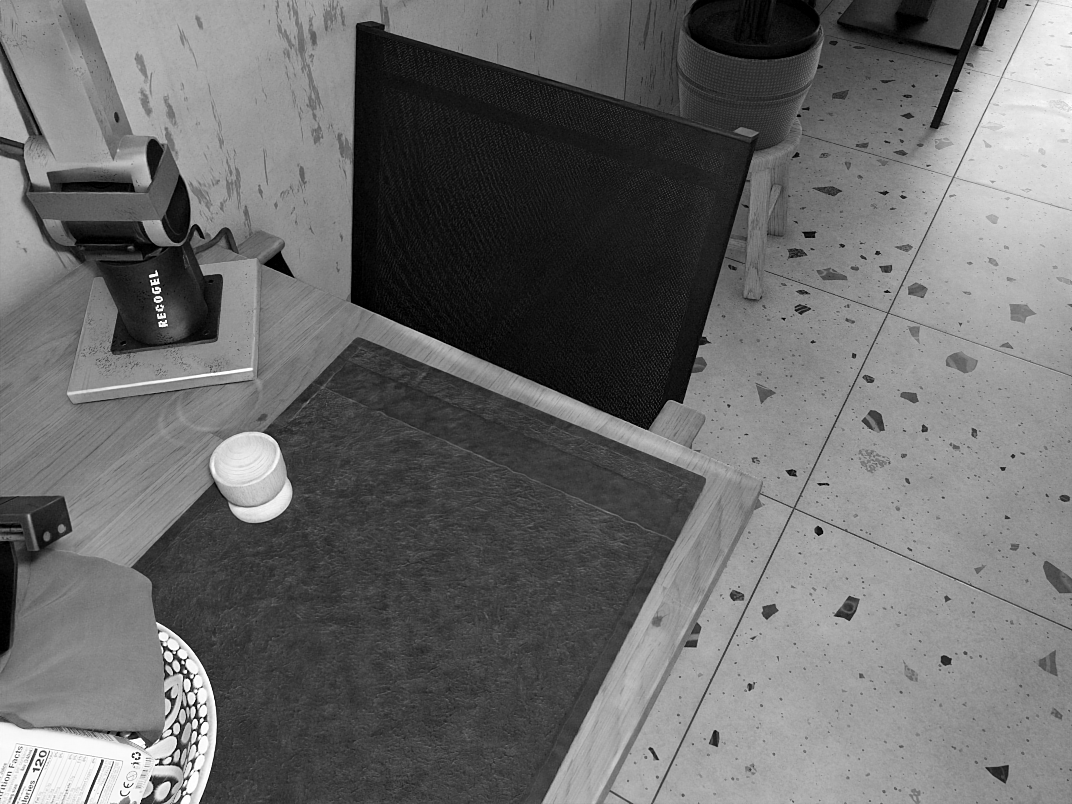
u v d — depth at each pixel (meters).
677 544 0.638
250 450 0.650
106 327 0.774
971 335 1.849
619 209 0.918
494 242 1.022
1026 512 1.548
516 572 0.618
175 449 0.700
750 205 1.791
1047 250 2.038
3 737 0.447
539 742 0.538
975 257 2.022
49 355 0.772
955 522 1.535
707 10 1.702
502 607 0.600
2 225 0.783
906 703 1.318
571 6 1.542
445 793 0.519
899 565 1.478
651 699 0.568
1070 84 2.548
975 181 2.225
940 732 1.289
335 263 1.232
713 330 1.864
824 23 2.815
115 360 0.746
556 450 0.692
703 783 1.242
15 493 0.672
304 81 1.042
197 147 0.941
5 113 0.747
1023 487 1.585
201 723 0.517
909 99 2.496
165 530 0.649
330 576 0.617
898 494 1.576
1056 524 1.531
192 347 0.757
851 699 1.323
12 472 0.685
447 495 0.663
